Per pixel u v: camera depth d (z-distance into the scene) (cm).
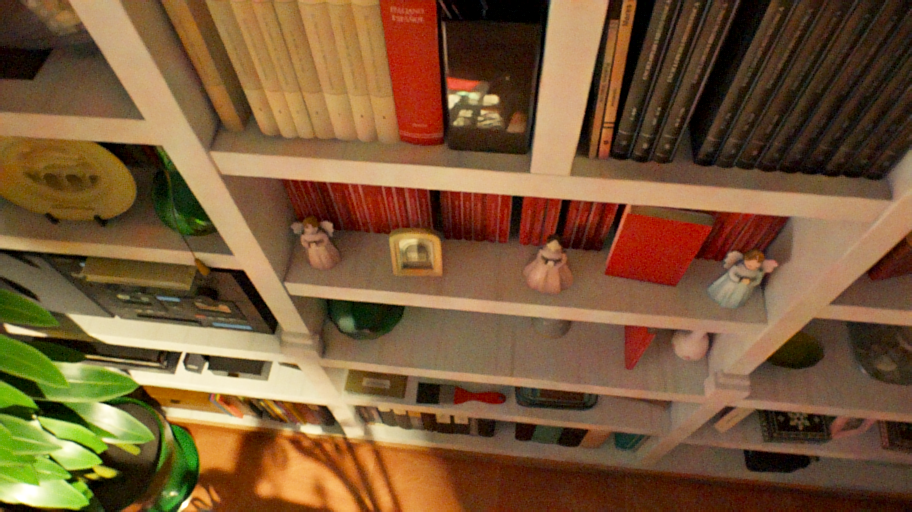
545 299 101.9
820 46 55.0
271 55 64.5
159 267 105.0
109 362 156.6
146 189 106.4
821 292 86.0
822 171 69.8
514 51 59.6
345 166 74.6
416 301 105.4
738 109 63.1
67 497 115.5
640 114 65.5
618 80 61.5
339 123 72.4
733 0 52.2
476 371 125.8
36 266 114.2
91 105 72.8
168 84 65.0
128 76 64.1
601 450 179.7
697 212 93.4
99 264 105.7
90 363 159.3
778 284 95.8
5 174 97.5
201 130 72.9
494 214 100.2
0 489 108.1
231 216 86.8
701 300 100.8
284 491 189.1
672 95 62.5
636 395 125.4
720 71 64.4
